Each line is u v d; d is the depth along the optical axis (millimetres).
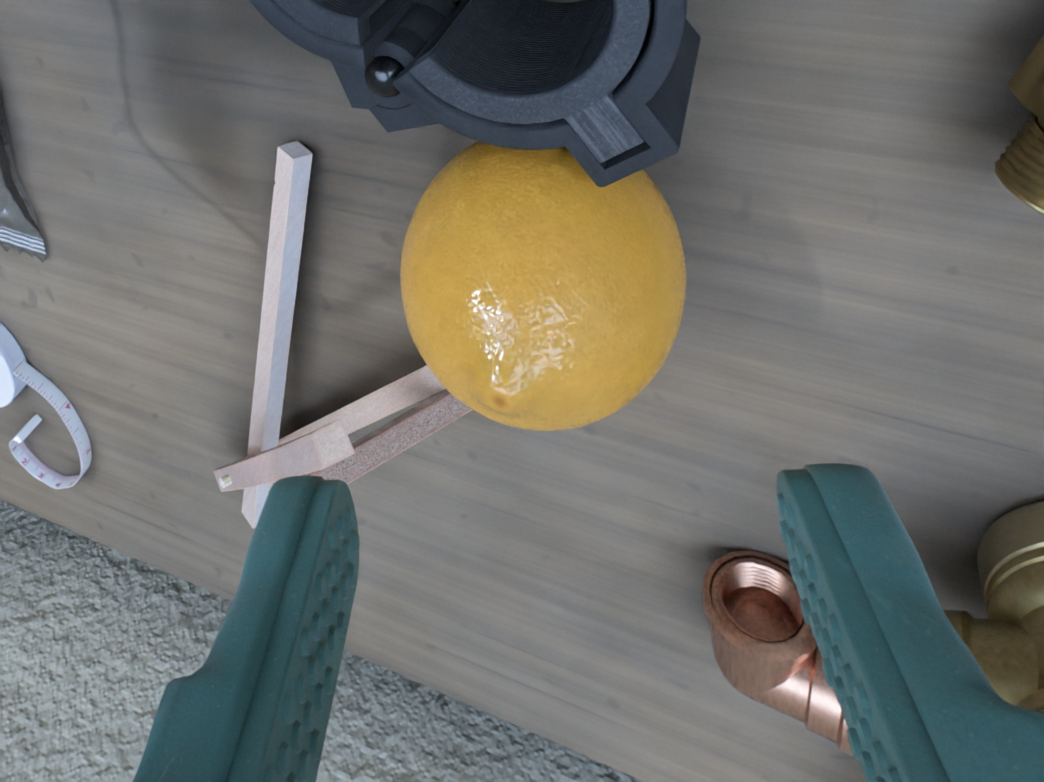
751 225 214
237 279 302
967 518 222
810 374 224
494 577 309
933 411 214
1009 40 175
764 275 218
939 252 198
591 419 174
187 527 381
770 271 217
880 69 187
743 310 225
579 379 165
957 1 176
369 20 193
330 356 298
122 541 411
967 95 182
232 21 256
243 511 326
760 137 204
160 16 267
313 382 307
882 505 108
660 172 219
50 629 409
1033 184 164
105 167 307
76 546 446
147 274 321
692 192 217
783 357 225
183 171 291
